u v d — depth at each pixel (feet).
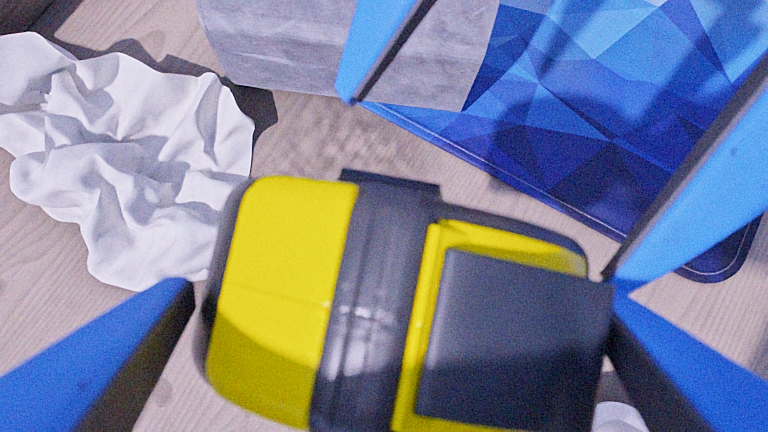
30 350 1.038
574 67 1.224
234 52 1.019
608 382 1.073
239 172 1.134
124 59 1.087
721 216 0.355
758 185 0.350
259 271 0.295
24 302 1.059
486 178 1.161
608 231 1.137
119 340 0.271
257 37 0.959
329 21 0.911
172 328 0.308
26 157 1.002
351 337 0.268
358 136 1.171
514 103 1.197
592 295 0.287
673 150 1.187
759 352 1.100
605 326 0.291
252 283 0.297
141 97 1.067
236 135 1.121
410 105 1.149
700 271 1.126
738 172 0.352
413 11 0.388
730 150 0.353
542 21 1.249
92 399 0.232
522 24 1.244
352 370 0.265
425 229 0.270
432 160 1.166
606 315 0.291
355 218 0.274
